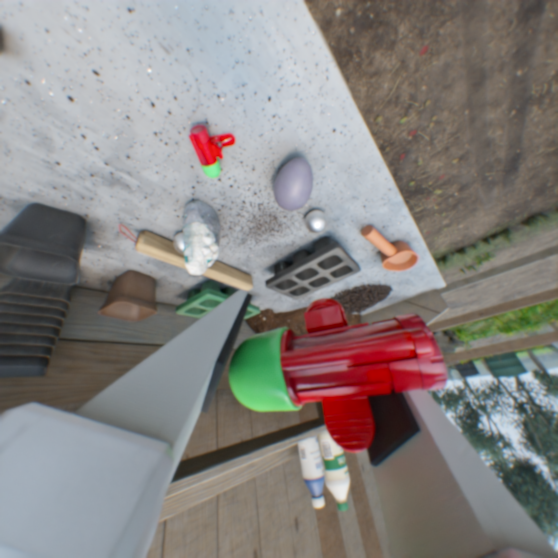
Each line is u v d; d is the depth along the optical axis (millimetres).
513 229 2195
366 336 55
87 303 507
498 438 27445
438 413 55
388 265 589
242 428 773
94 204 332
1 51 188
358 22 788
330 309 72
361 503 1046
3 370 359
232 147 289
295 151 306
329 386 58
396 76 943
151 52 204
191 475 385
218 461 443
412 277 755
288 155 310
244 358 63
